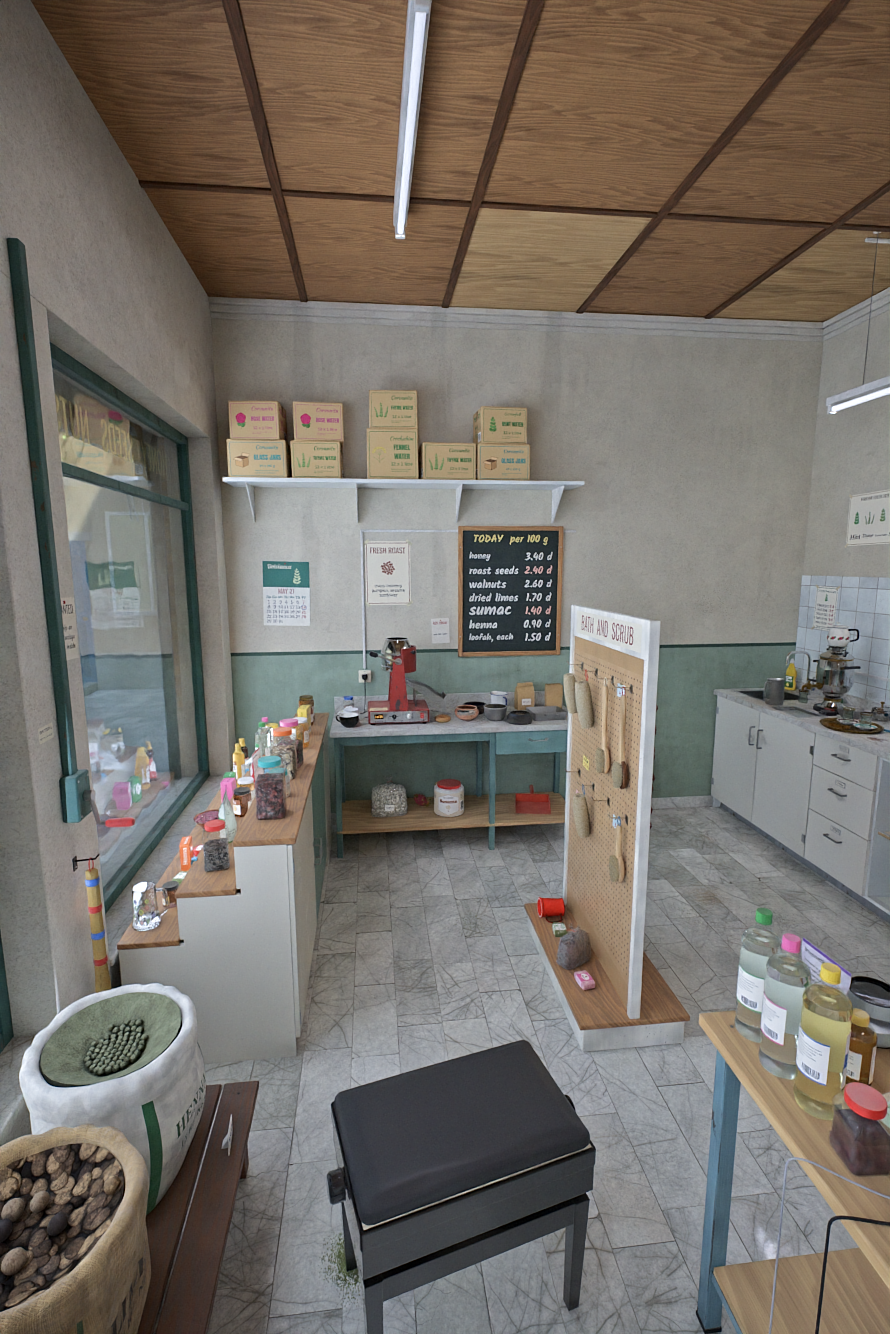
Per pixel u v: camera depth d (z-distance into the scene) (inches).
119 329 94.55
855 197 109.59
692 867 149.66
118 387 106.03
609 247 126.66
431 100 86.27
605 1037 93.12
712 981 108.88
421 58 76.04
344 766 172.74
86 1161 51.38
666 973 111.04
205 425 143.95
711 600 177.04
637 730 89.30
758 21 73.91
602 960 105.25
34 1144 51.75
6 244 65.00
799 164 100.45
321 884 133.30
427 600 168.05
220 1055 91.33
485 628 170.49
